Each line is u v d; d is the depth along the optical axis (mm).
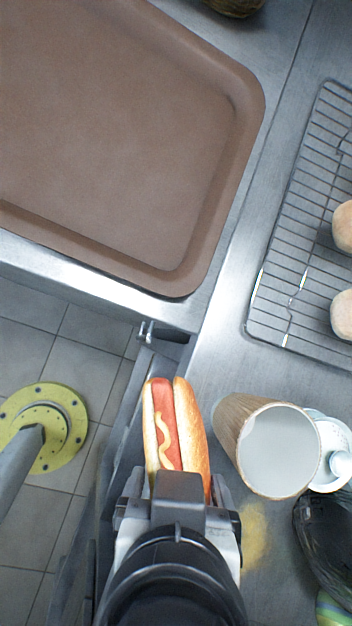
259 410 297
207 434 401
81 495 1203
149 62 388
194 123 401
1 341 1145
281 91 435
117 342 1243
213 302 406
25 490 1156
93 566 603
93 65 372
